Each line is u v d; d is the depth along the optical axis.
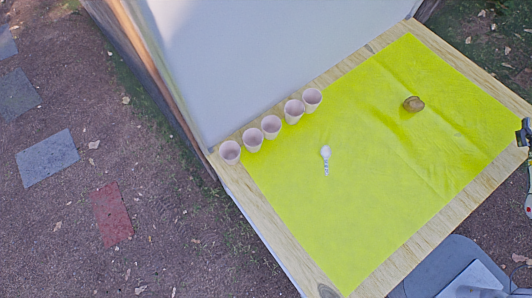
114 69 2.155
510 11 2.301
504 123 1.110
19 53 2.237
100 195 1.761
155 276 1.570
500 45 2.167
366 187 1.019
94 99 2.049
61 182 1.800
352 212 0.985
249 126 1.130
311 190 1.019
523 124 0.923
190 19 0.546
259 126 1.129
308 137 1.103
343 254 0.931
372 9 1.037
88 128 1.955
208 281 1.555
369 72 1.221
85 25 2.344
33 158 1.870
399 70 1.222
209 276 1.565
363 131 1.109
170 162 1.841
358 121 1.127
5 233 1.681
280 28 0.761
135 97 2.043
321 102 1.166
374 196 1.006
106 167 1.836
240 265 1.584
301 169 1.052
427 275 1.275
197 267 1.585
